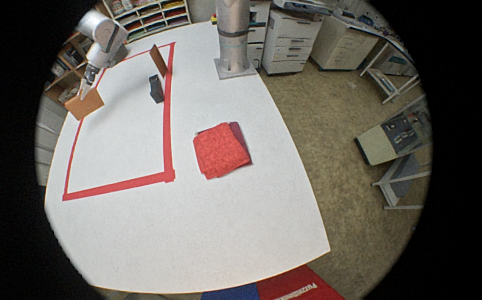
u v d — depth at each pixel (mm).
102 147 421
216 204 346
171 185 367
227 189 362
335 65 1718
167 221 326
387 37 1139
